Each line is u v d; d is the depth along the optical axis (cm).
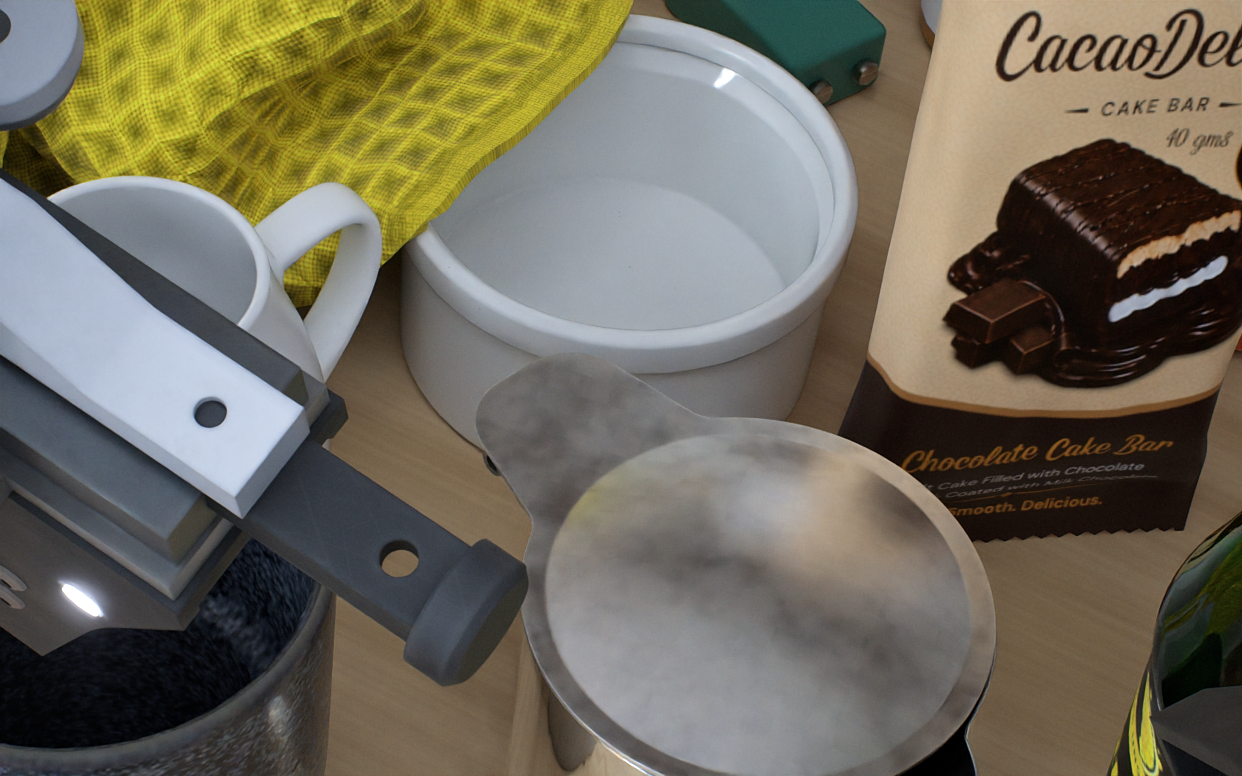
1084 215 53.1
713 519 49.6
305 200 56.7
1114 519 61.3
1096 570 61.1
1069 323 55.1
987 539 61.1
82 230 29.1
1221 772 38.4
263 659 51.6
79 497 28.9
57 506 29.0
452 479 61.0
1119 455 58.5
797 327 59.8
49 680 53.8
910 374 55.7
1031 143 51.5
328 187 56.9
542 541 49.8
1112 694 59.1
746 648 48.0
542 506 50.2
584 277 64.0
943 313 54.5
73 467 28.3
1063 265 54.0
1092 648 59.8
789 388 61.6
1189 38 50.2
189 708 54.0
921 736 48.0
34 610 34.4
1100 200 52.8
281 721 46.2
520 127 59.6
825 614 48.5
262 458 27.5
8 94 28.3
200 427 27.6
